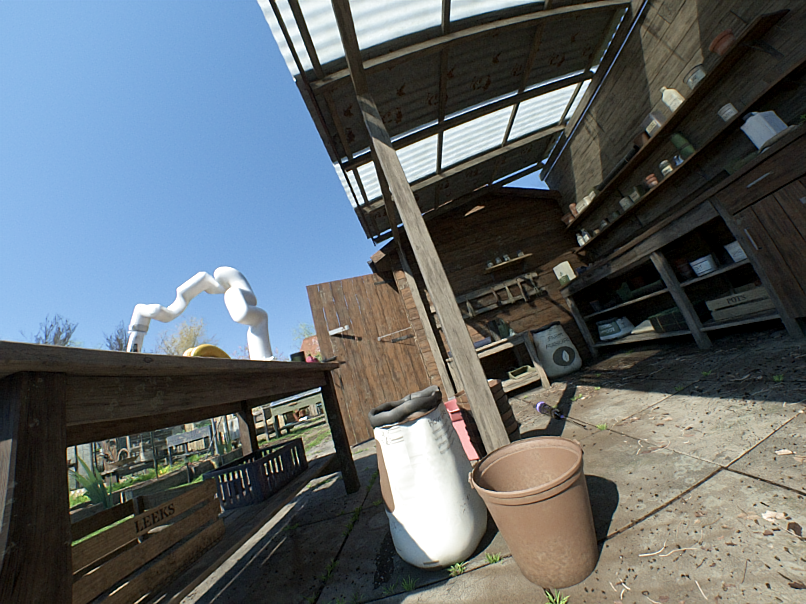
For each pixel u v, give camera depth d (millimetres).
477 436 1030
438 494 672
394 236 2975
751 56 1060
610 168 2387
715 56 1217
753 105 1067
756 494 433
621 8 1538
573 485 499
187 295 1200
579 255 3151
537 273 3114
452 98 1909
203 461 3729
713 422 760
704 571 354
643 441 878
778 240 933
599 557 497
